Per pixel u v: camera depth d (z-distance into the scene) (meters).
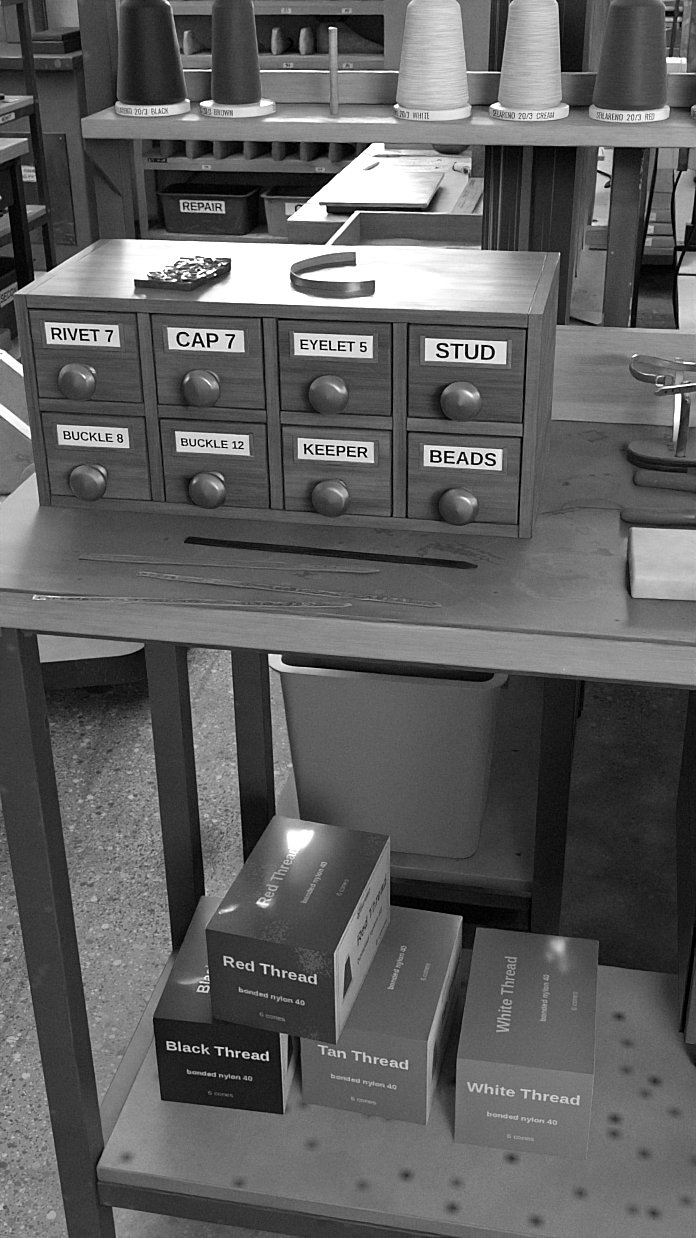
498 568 1.178
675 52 4.883
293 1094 1.611
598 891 2.210
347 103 1.383
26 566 1.196
